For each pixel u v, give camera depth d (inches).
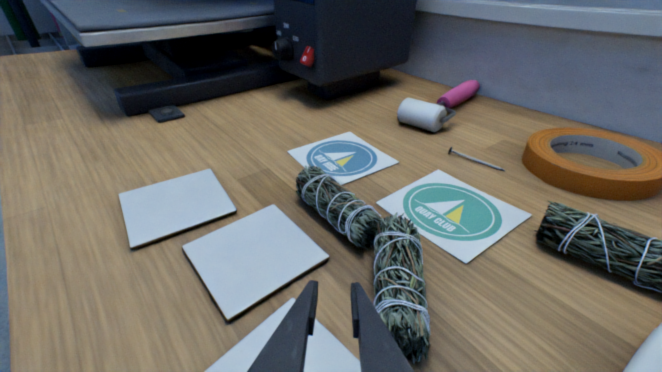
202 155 19.00
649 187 15.28
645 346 8.49
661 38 18.36
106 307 11.43
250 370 4.57
